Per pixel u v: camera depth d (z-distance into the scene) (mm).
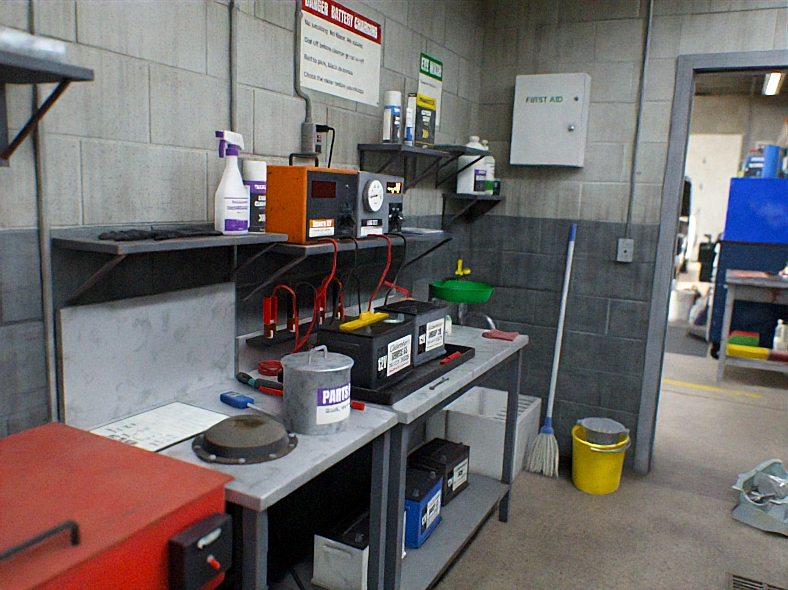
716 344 6100
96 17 1485
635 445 3512
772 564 2673
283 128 2134
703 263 8261
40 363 1460
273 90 2068
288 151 2172
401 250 3005
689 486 3372
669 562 2654
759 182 5689
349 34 2409
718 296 5952
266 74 2029
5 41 1097
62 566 921
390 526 1856
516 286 3704
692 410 4606
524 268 3670
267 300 2033
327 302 2493
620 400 3515
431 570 2205
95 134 1518
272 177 1918
